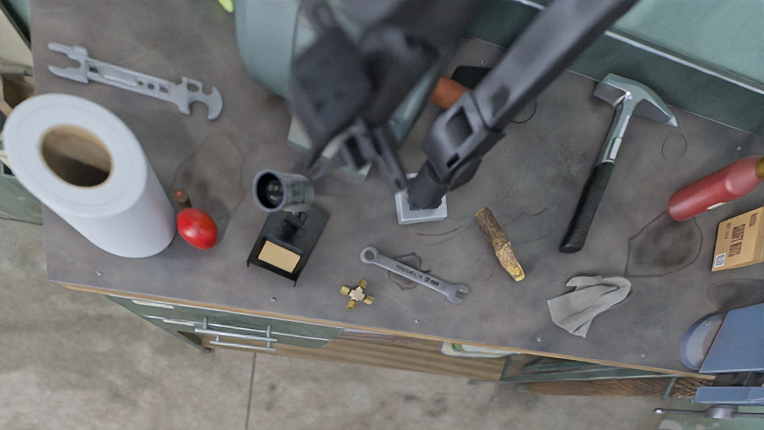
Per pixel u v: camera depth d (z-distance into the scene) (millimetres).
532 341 557
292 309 480
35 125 296
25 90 525
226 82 386
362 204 450
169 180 408
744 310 547
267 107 400
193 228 380
